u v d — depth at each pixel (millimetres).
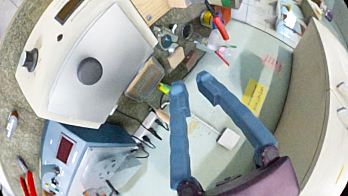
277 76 405
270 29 491
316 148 72
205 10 365
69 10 60
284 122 285
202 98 504
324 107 87
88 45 84
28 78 54
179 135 104
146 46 143
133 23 112
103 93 127
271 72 424
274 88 396
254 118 87
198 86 147
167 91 364
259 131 78
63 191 126
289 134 216
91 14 72
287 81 374
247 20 540
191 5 297
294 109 247
